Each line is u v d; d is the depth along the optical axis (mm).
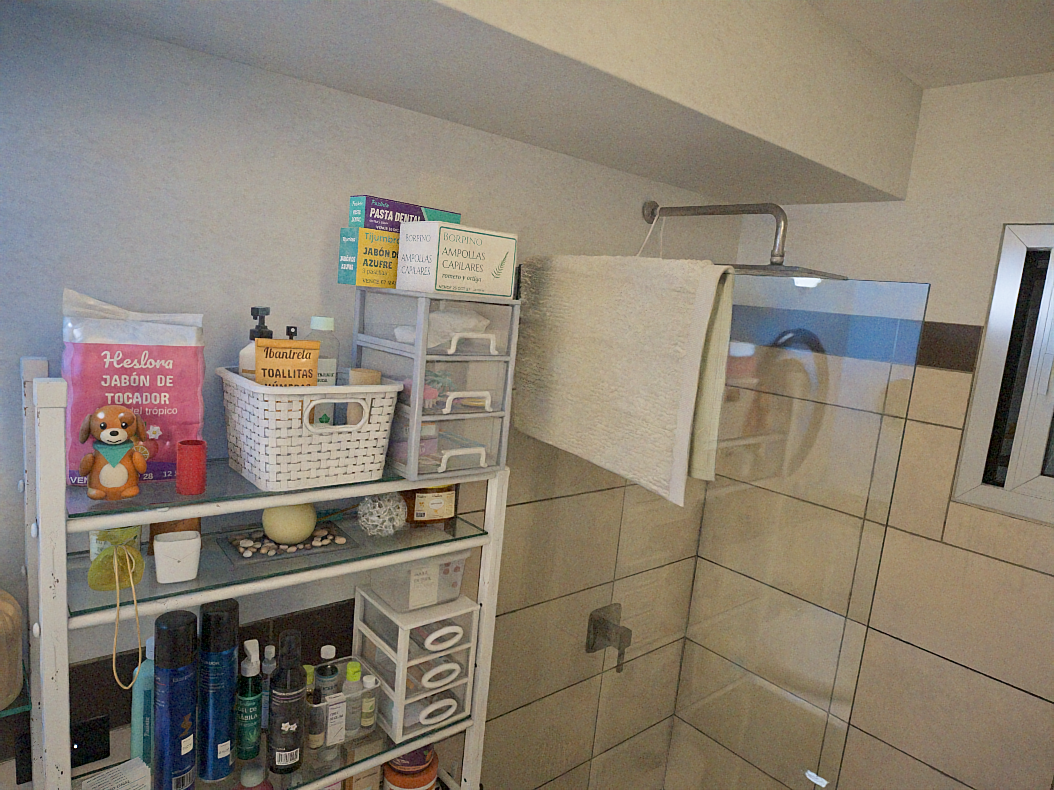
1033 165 1310
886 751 1538
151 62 879
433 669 1087
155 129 896
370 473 953
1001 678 1363
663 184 1574
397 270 1020
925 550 1469
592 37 825
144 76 877
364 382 935
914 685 1490
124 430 768
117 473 768
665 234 1609
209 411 1005
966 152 1398
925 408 1463
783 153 1176
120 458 770
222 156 956
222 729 945
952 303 1426
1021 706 1336
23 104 801
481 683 1159
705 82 978
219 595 842
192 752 916
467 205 1236
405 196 1152
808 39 1132
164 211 920
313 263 1069
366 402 919
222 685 934
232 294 997
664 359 1040
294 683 1015
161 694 879
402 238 1008
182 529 904
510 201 1297
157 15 789
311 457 886
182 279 950
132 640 989
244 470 910
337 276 1098
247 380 865
